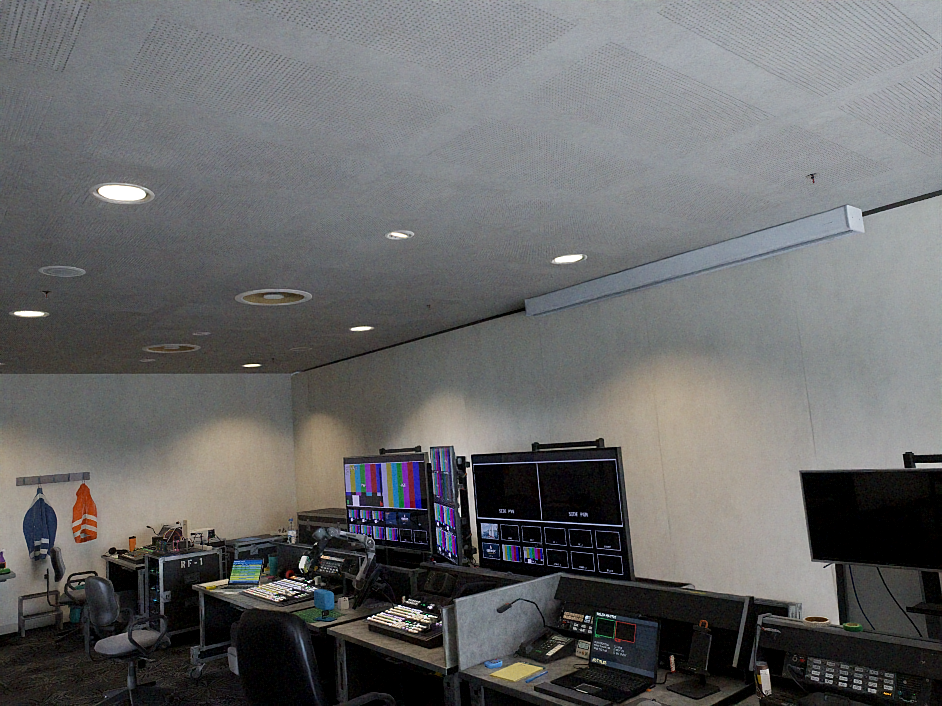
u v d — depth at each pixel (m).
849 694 2.450
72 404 8.832
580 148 3.053
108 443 9.021
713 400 5.148
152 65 2.163
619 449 3.769
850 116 2.939
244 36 2.051
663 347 5.495
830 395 4.502
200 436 9.753
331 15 1.984
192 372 9.686
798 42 2.322
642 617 2.959
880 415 4.270
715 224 4.398
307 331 7.126
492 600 3.371
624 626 3.012
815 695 2.310
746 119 2.889
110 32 1.983
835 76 2.578
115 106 2.391
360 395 9.090
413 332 7.716
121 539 8.951
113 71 2.179
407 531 5.371
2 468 8.279
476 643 3.275
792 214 4.310
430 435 7.876
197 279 4.751
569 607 3.501
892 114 2.952
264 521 10.138
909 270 4.164
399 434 8.364
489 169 3.211
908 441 4.149
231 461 9.970
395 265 4.789
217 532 9.704
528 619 3.493
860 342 4.368
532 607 3.520
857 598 2.999
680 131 2.957
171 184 3.098
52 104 2.346
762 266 4.876
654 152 3.162
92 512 8.684
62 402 8.767
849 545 2.874
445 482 4.706
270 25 2.008
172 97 2.361
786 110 2.833
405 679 4.404
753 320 4.919
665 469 5.458
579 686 2.851
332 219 3.735
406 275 5.096
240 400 10.182
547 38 2.184
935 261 4.060
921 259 4.116
